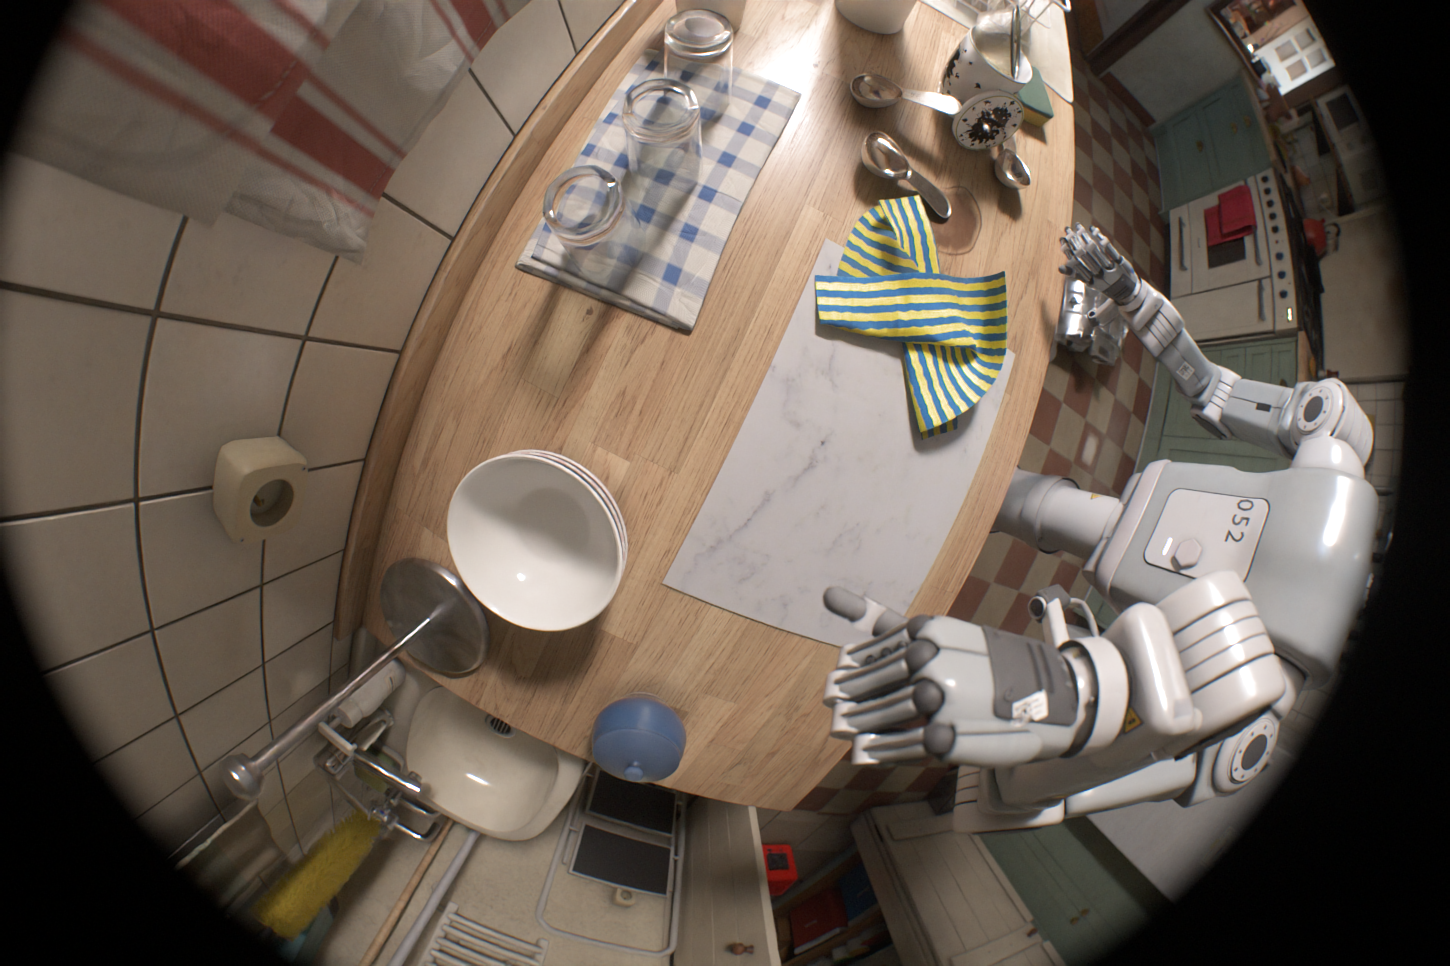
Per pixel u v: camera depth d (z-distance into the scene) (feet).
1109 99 4.499
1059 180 1.214
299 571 0.748
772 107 1.197
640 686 1.090
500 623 1.102
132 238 0.195
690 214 1.168
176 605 0.311
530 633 1.101
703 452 1.143
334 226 0.508
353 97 0.424
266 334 0.530
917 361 1.120
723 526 1.124
